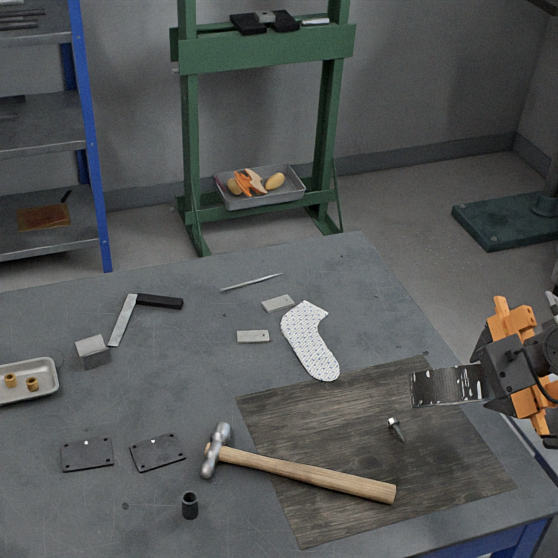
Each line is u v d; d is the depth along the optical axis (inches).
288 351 55.76
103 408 51.11
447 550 44.81
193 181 116.25
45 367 53.48
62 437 49.17
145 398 51.90
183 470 47.52
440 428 50.66
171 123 123.11
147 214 129.90
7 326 56.82
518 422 53.77
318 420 50.85
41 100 110.72
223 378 53.52
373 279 62.37
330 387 53.13
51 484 46.44
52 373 52.53
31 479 46.67
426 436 50.11
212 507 45.57
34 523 44.38
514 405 40.85
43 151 101.57
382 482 46.14
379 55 127.23
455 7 125.94
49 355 54.69
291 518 45.11
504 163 146.49
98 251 121.72
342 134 135.22
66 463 47.40
